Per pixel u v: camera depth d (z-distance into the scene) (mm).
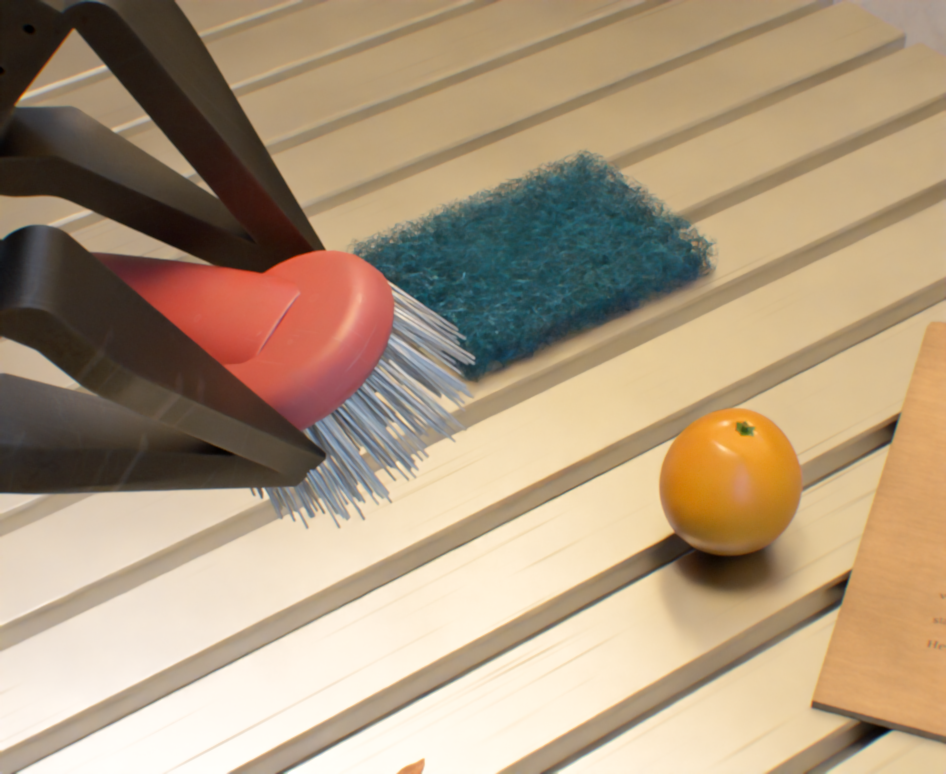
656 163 906
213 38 997
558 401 784
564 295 811
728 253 856
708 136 923
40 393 361
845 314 824
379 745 656
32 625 703
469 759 652
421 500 742
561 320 808
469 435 769
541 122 945
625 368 799
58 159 402
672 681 680
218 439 363
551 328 805
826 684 671
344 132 926
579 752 669
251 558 720
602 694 672
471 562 718
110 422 364
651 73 972
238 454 370
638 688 674
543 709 667
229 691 673
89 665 682
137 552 722
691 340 812
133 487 368
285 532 730
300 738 660
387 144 918
